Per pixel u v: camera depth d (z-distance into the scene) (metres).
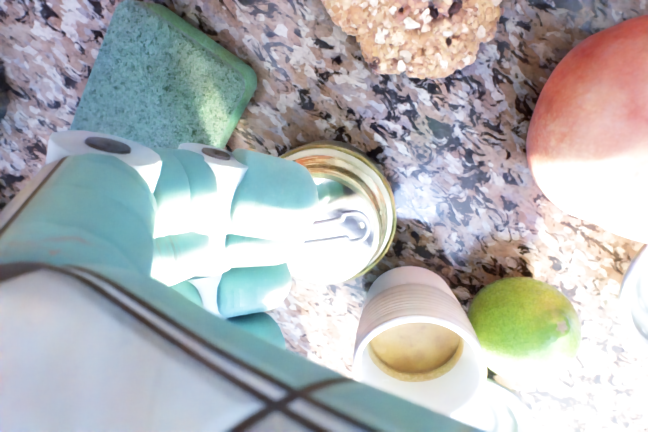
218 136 0.210
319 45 0.218
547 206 0.236
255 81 0.222
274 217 0.094
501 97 0.218
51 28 0.230
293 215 0.095
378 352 0.245
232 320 0.138
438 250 0.253
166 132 0.211
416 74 0.212
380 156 0.236
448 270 0.257
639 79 0.146
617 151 0.149
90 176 0.055
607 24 0.201
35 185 0.052
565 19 0.202
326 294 0.273
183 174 0.078
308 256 0.211
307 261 0.212
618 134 0.148
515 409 0.267
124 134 0.214
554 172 0.169
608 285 0.249
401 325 0.237
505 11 0.203
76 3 0.224
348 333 0.283
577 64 0.164
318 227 0.204
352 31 0.205
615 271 0.246
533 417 0.291
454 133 0.227
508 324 0.213
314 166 0.200
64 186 0.050
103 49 0.199
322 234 0.205
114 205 0.050
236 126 0.239
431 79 0.218
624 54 0.151
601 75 0.154
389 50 0.205
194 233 0.104
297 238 0.120
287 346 0.292
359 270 0.211
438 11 0.197
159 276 0.097
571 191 0.167
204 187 0.082
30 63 0.238
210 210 0.085
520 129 0.223
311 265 0.213
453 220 0.245
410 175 0.238
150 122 0.210
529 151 0.184
